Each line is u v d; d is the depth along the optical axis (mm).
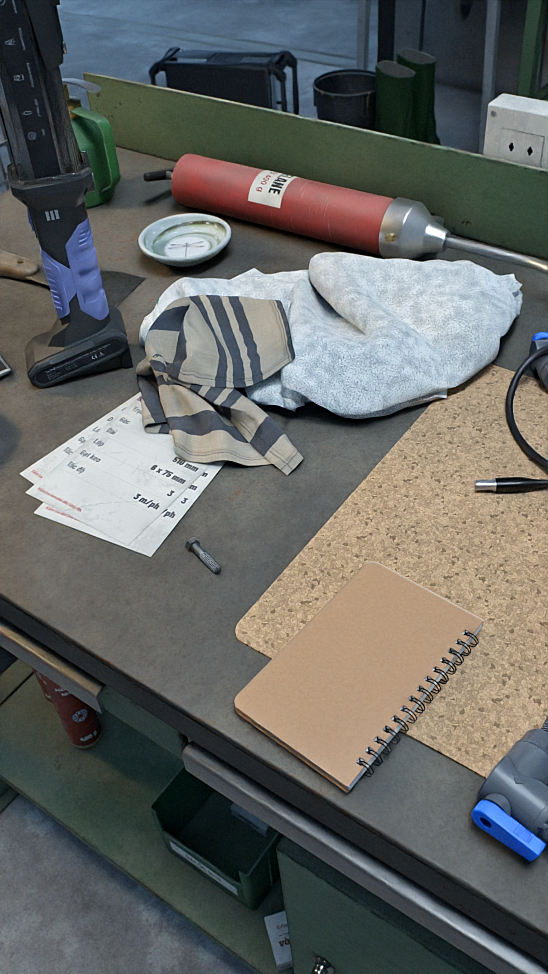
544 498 626
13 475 680
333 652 533
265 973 1015
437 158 863
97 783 1201
